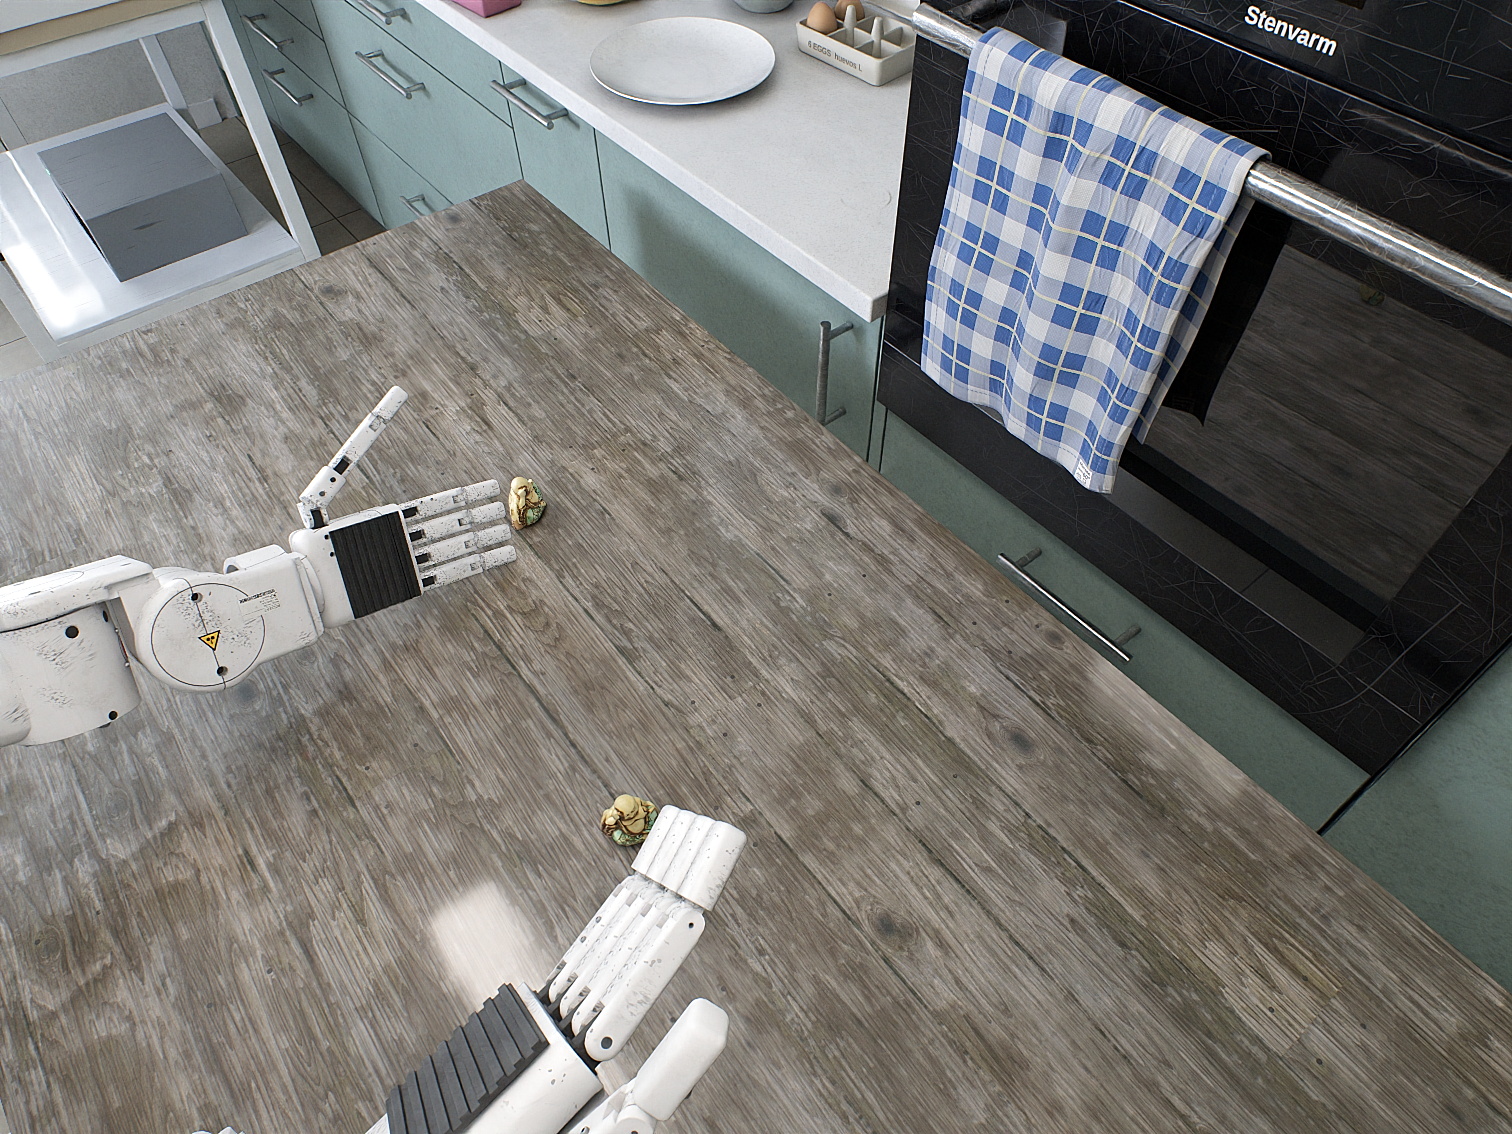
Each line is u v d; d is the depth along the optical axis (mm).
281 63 2406
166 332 1124
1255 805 768
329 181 2822
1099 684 836
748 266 1244
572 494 970
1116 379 762
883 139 1216
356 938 706
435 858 743
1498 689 737
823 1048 662
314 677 841
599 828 757
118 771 787
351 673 843
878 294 1026
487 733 808
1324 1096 644
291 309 1149
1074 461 845
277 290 1171
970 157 765
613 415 1039
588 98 1280
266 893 726
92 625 667
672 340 1114
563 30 1400
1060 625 873
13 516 953
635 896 395
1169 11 681
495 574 909
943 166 879
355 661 851
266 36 2244
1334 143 618
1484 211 573
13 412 1042
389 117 1999
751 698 828
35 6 1685
